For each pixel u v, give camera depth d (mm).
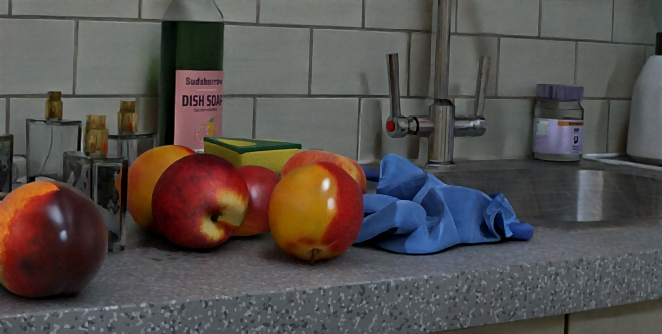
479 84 1597
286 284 795
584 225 1081
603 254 954
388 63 1510
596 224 1089
